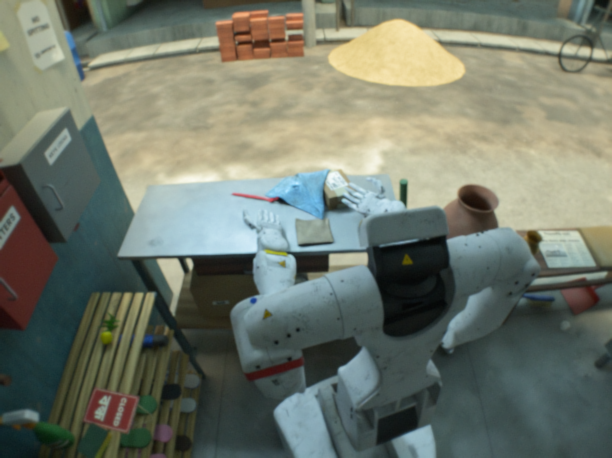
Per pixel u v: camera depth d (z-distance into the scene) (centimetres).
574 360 163.8
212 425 156.8
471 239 58.8
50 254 89.9
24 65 87.2
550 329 178.6
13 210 75.4
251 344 53.0
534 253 153.5
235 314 57.0
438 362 172.9
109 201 141.9
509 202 292.2
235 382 171.7
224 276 154.1
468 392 160.5
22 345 86.6
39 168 82.9
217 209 137.9
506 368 166.6
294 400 127.9
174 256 123.3
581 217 276.2
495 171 323.0
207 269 130.4
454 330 79.8
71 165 97.4
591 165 328.6
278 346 51.9
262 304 54.0
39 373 92.1
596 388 151.2
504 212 284.2
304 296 52.6
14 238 75.7
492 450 139.6
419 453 111.4
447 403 157.9
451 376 167.1
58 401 95.6
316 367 175.7
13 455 75.6
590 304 186.0
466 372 167.7
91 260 127.3
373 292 52.7
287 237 126.1
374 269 53.4
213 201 141.3
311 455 113.7
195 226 132.1
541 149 348.2
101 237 135.1
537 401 152.2
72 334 111.7
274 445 149.9
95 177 110.9
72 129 97.1
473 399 157.7
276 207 137.0
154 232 131.0
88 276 124.7
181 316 166.7
